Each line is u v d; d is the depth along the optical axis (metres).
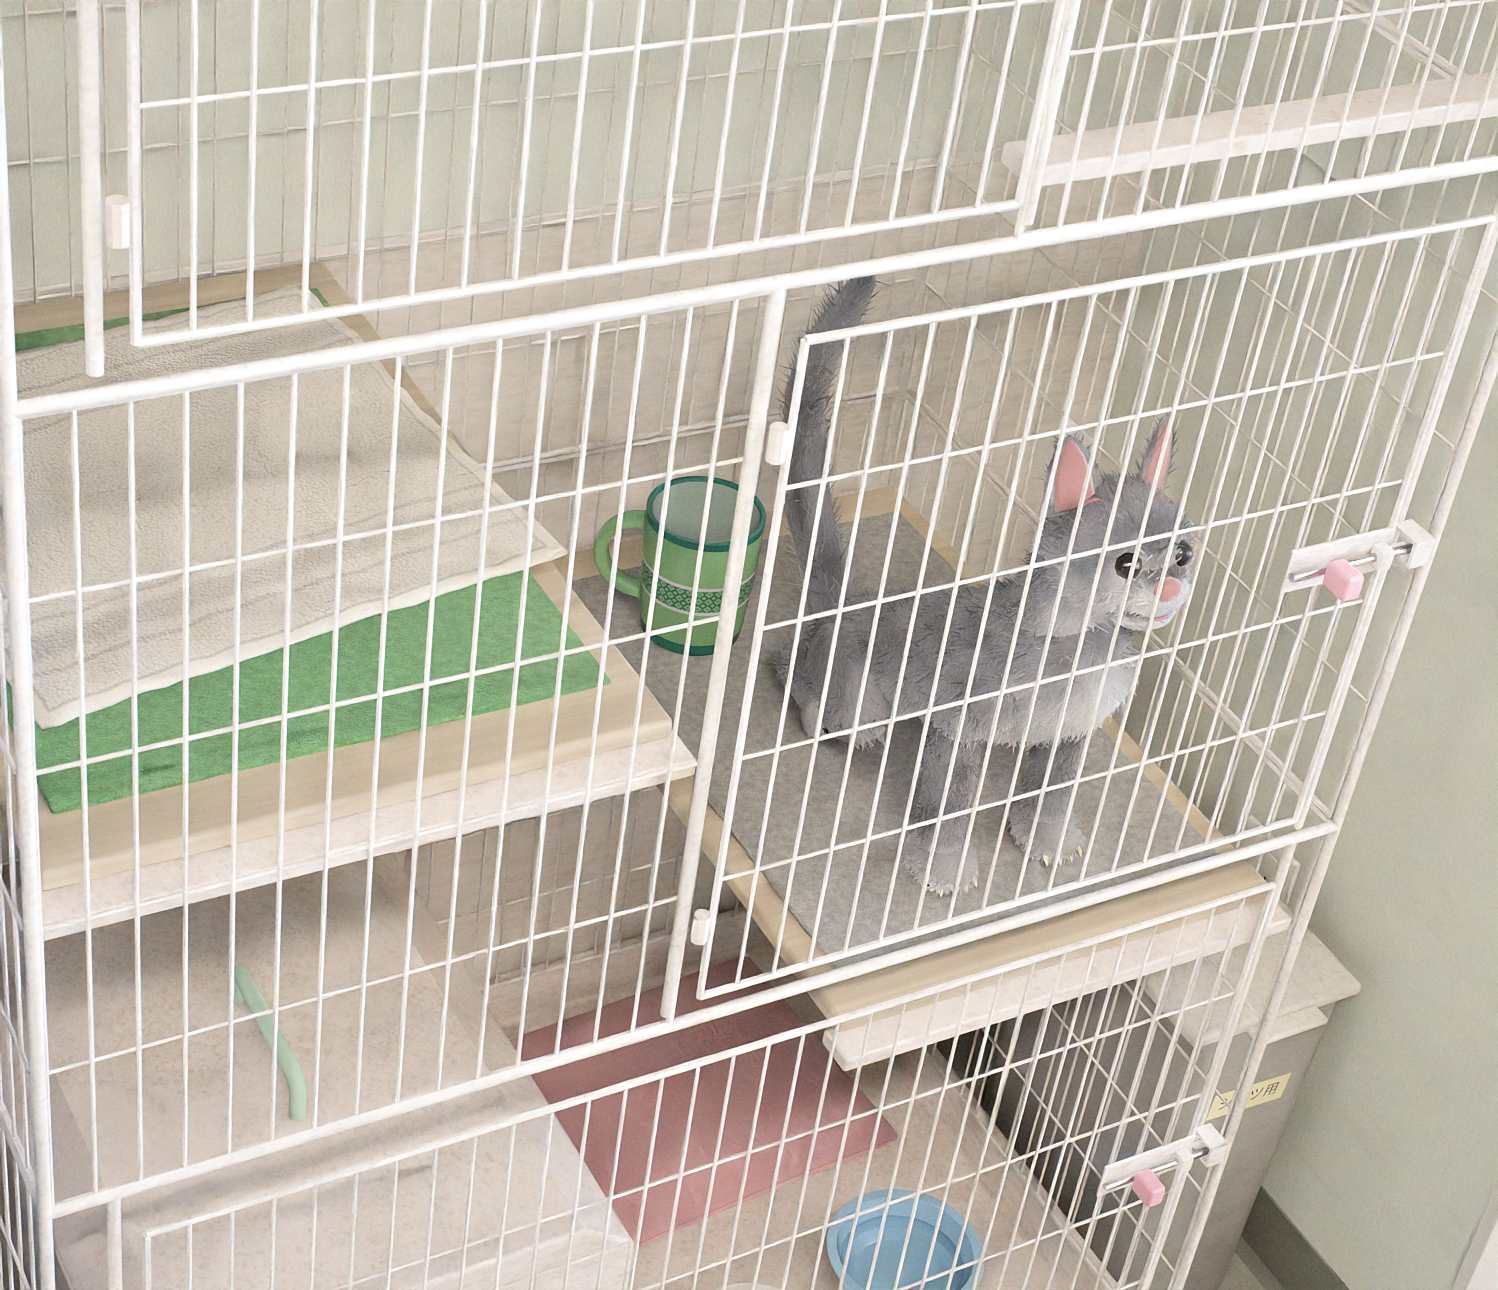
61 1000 1.943
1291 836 1.857
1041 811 1.907
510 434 2.112
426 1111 1.903
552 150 1.972
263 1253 1.788
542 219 1.975
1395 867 2.200
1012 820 1.922
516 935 2.469
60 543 1.564
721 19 1.976
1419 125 1.498
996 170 2.197
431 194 1.943
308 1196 1.830
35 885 1.325
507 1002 2.488
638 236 2.058
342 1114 1.891
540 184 1.985
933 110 2.126
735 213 2.091
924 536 2.229
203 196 1.853
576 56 1.185
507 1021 2.502
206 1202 1.815
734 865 1.880
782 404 2.235
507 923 2.453
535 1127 1.916
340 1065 1.927
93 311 1.149
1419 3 1.977
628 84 1.970
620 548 2.161
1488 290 1.975
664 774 1.513
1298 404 2.188
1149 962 1.876
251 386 1.700
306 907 2.049
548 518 2.184
